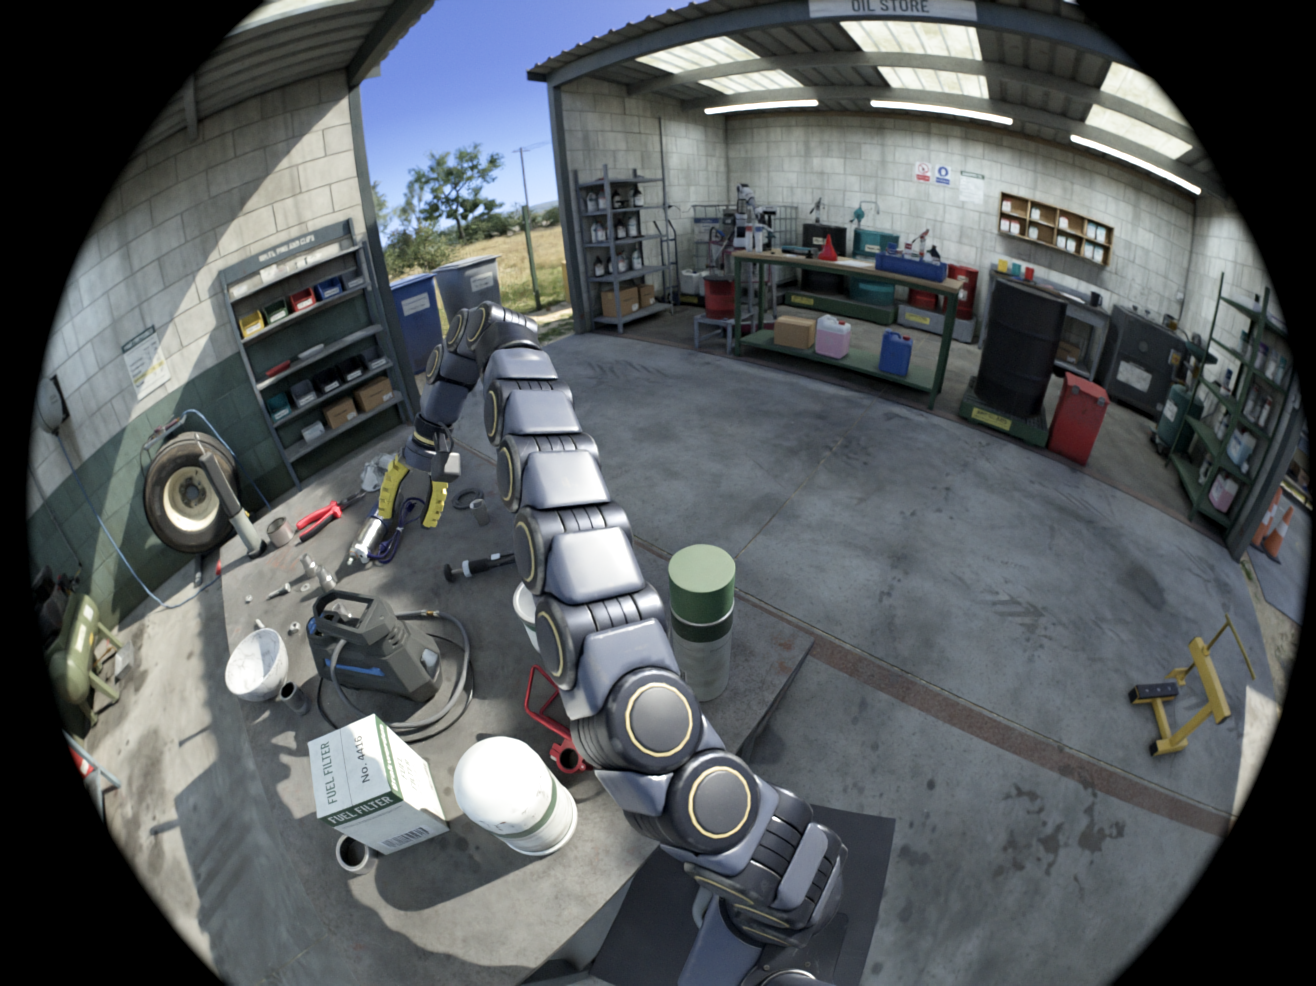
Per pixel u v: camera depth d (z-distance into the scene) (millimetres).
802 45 2353
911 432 2694
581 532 252
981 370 2721
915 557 1827
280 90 1308
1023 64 1482
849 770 1155
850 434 2691
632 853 382
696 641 448
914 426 2757
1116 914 486
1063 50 1007
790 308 5294
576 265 4314
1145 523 1801
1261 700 664
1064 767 966
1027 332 2225
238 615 634
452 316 4688
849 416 2883
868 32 1901
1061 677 1233
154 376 1507
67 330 752
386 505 458
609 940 411
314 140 1749
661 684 223
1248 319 1158
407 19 1158
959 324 4248
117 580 1489
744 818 204
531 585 255
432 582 707
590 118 3552
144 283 1204
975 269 4053
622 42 2444
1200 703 879
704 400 3152
